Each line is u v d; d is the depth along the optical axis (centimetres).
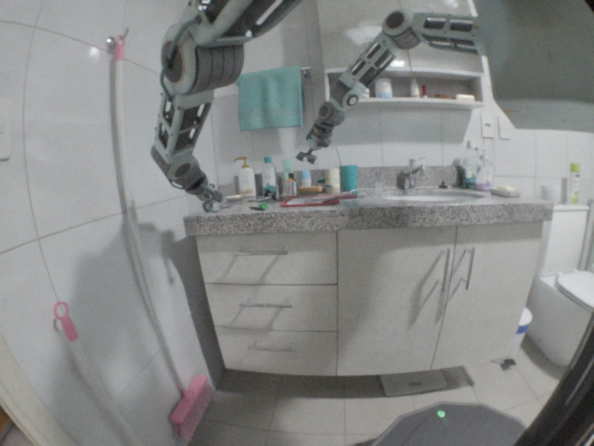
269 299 76.7
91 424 36.1
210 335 102.7
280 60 100.5
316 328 77.0
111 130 52.9
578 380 15.3
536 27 9.3
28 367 26.2
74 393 35.0
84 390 37.9
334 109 69.1
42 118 32.7
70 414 31.8
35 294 31.8
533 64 11.8
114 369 48.6
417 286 68.5
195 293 94.0
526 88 14.0
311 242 70.0
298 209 67.8
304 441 73.1
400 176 104.0
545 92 12.8
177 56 23.7
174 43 22.2
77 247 43.5
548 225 83.3
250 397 96.0
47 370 30.4
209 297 80.2
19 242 29.5
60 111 36.8
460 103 83.3
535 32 9.6
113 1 42.5
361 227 64.6
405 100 87.2
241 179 106.7
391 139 102.6
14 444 34.0
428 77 90.5
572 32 6.5
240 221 69.2
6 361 21.4
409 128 100.0
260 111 100.3
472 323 68.7
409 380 92.6
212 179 113.9
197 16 19.6
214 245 74.9
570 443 8.5
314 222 66.2
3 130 23.8
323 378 104.7
